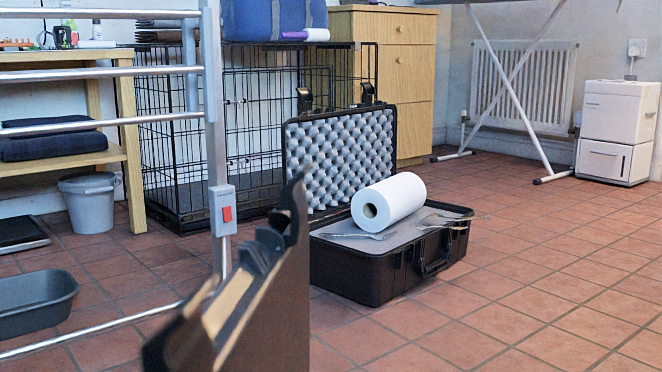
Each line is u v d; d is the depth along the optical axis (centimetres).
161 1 223.5
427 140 284.6
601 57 266.5
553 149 293.5
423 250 140.1
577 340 117.7
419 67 270.1
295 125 141.9
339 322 126.9
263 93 262.8
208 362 28.5
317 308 133.8
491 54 272.1
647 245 173.0
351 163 163.6
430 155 315.9
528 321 126.4
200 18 96.9
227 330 38.1
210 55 98.4
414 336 120.5
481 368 108.1
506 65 301.6
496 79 308.6
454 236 153.4
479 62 316.2
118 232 188.4
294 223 51.9
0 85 193.2
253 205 205.5
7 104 195.9
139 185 184.0
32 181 206.5
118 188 226.3
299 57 263.4
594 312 130.0
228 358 35.6
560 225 193.3
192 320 27.6
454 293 141.2
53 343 95.0
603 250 169.3
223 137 106.4
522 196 230.4
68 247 174.3
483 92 317.3
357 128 163.0
